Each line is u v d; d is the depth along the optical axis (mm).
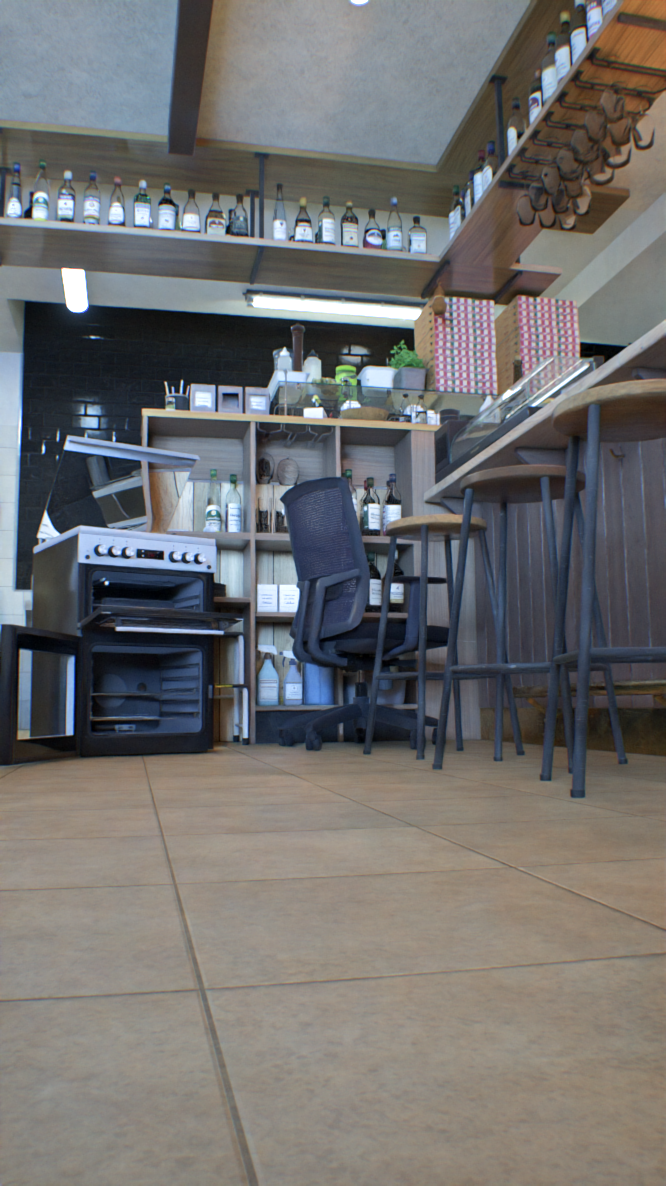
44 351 6925
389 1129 358
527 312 4776
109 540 3102
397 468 4479
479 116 4057
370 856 1017
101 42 3615
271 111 4083
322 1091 395
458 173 4511
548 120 3303
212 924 706
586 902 766
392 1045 449
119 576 3213
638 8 2768
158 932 681
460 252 4355
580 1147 339
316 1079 408
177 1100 386
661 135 4262
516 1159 331
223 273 4548
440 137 4289
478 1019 485
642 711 2840
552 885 840
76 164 4386
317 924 704
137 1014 497
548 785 1847
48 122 4125
